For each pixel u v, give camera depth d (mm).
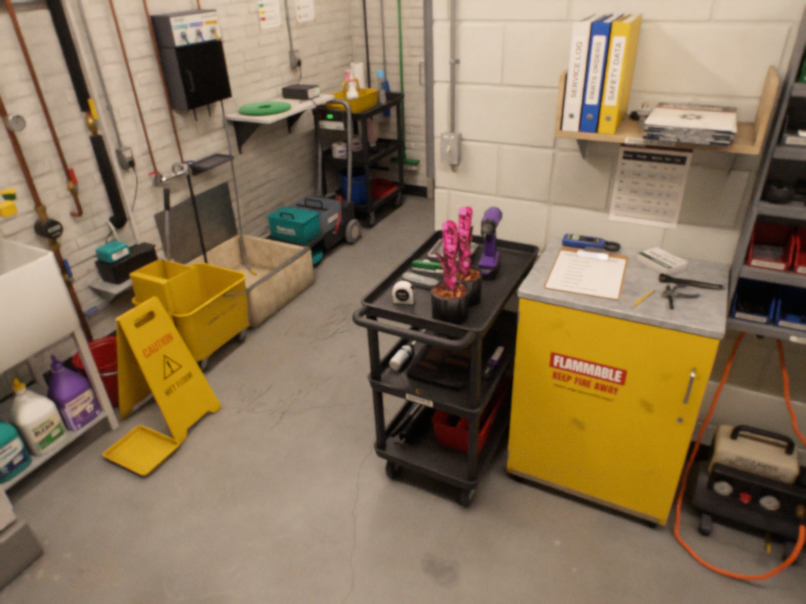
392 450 2261
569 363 1873
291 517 2201
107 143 2884
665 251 1949
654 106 1815
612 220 2049
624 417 1873
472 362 1806
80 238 2922
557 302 1783
